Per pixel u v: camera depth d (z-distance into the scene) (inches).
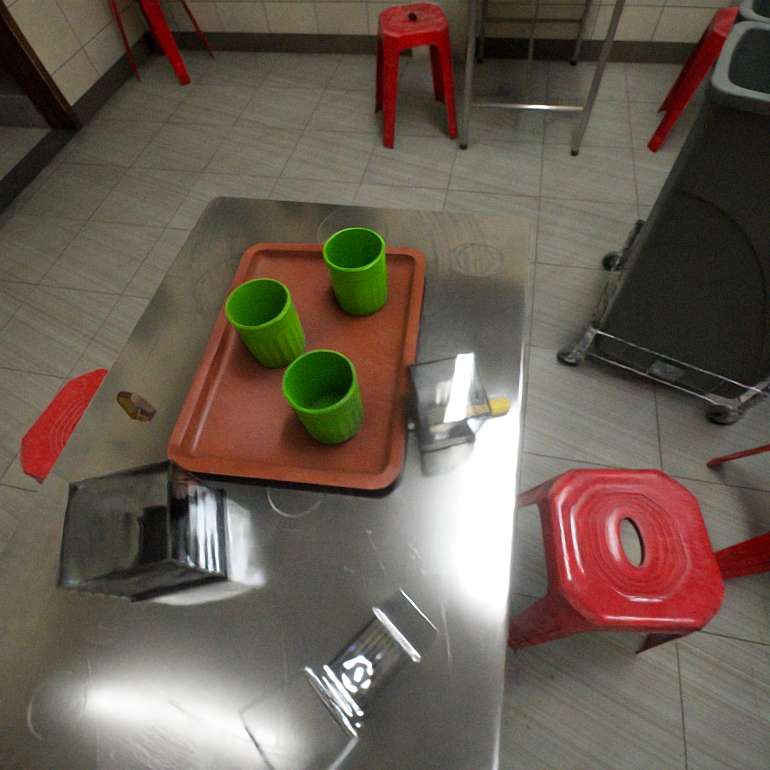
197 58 107.54
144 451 22.84
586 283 64.49
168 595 19.27
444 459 21.62
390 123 80.49
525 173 77.76
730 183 31.62
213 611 18.87
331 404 23.16
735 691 39.73
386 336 25.31
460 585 18.78
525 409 55.14
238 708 17.09
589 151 79.79
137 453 22.81
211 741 16.62
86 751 16.68
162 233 75.99
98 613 19.11
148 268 71.87
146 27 107.21
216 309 27.38
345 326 25.85
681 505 31.17
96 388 39.34
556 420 54.05
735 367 44.72
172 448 21.86
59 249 75.62
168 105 97.23
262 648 18.06
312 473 20.77
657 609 28.08
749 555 39.40
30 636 18.81
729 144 29.86
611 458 51.24
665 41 89.67
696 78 68.88
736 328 40.97
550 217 71.82
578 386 56.17
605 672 41.08
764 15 37.64
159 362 25.64
